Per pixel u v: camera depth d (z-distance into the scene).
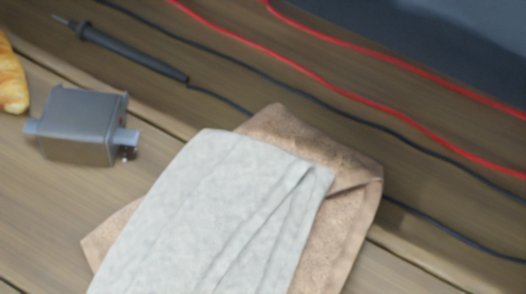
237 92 0.681
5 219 0.630
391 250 0.611
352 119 0.664
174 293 0.555
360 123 0.663
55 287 0.601
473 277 0.596
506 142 0.651
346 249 0.588
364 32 0.795
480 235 0.612
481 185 0.633
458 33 0.734
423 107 0.669
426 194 0.630
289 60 0.691
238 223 0.572
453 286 0.599
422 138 0.655
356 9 0.780
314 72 0.689
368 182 0.604
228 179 0.582
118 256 0.578
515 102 0.753
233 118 0.669
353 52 0.698
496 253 0.601
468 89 0.677
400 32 0.770
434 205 0.625
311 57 0.697
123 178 0.645
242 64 0.691
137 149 0.657
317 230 0.593
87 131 0.628
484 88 0.761
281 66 0.693
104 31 0.716
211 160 0.595
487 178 0.636
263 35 0.710
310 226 0.582
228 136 0.602
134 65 0.698
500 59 0.728
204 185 0.582
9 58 0.670
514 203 0.625
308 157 0.603
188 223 0.568
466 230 0.615
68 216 0.630
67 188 0.642
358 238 0.593
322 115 0.668
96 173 0.648
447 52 0.756
